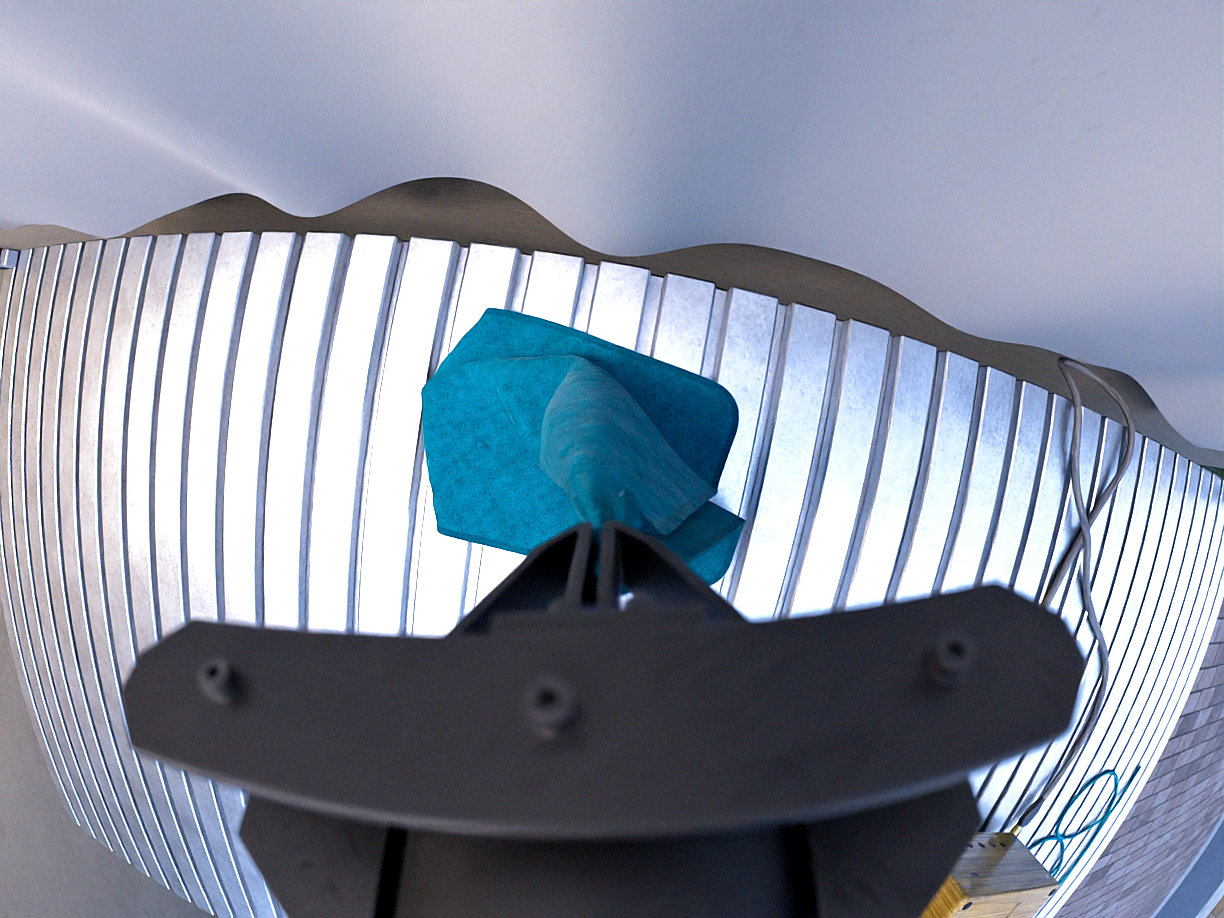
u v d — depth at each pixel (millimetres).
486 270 286
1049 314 196
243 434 301
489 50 118
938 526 297
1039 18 56
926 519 297
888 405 294
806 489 298
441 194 407
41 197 181
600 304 287
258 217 488
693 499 201
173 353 296
